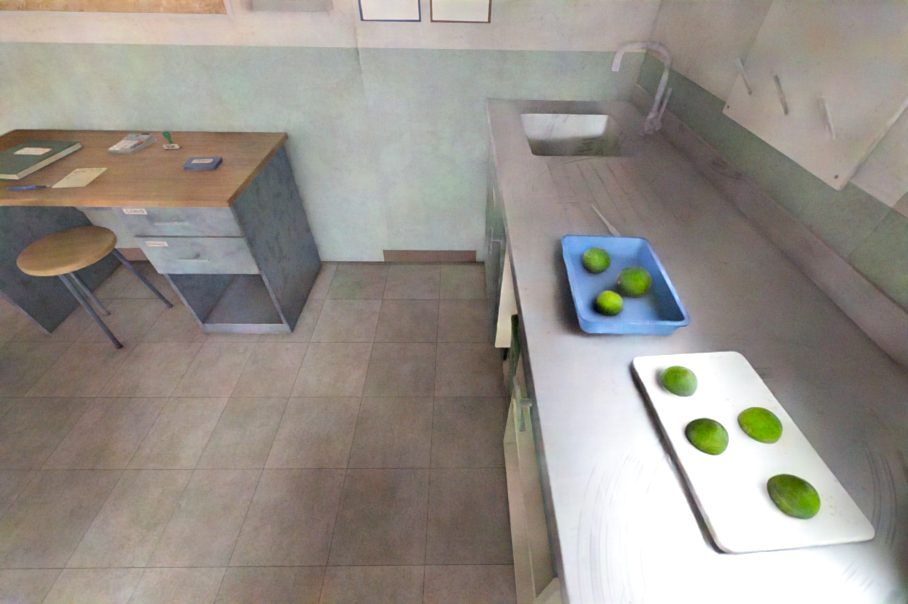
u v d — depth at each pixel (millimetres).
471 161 1839
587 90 1625
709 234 915
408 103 1653
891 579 425
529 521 904
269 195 1613
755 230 931
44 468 1370
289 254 1806
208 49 1506
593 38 1494
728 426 540
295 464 1394
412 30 1470
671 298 695
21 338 1798
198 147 1592
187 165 1430
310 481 1352
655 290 749
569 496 483
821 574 427
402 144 1778
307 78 1581
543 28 1470
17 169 1372
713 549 443
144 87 1598
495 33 1479
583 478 499
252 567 1168
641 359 624
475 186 1931
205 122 1699
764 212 920
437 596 1124
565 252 779
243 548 1203
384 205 2001
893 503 483
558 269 810
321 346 1792
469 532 1245
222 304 1887
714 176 1100
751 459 506
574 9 1430
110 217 2034
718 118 1101
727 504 466
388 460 1410
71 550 1192
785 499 457
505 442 1346
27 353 1736
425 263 2253
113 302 1979
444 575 1161
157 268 1522
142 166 1458
